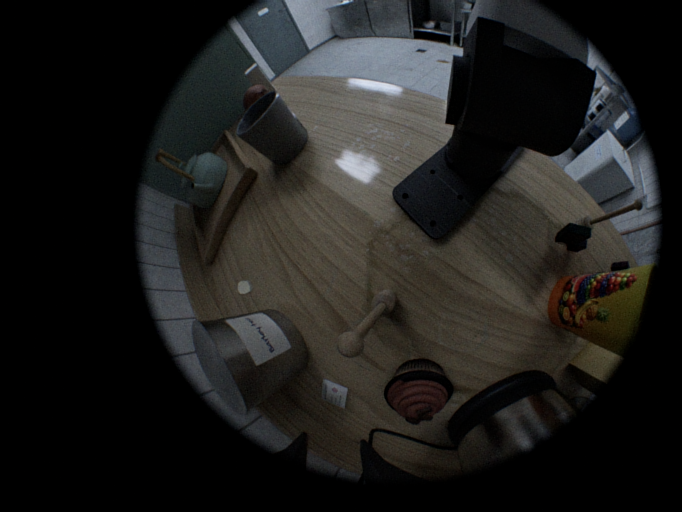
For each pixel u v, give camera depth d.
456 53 1.544
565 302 0.108
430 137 0.200
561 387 0.091
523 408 0.066
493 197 0.173
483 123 0.072
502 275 0.154
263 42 1.223
